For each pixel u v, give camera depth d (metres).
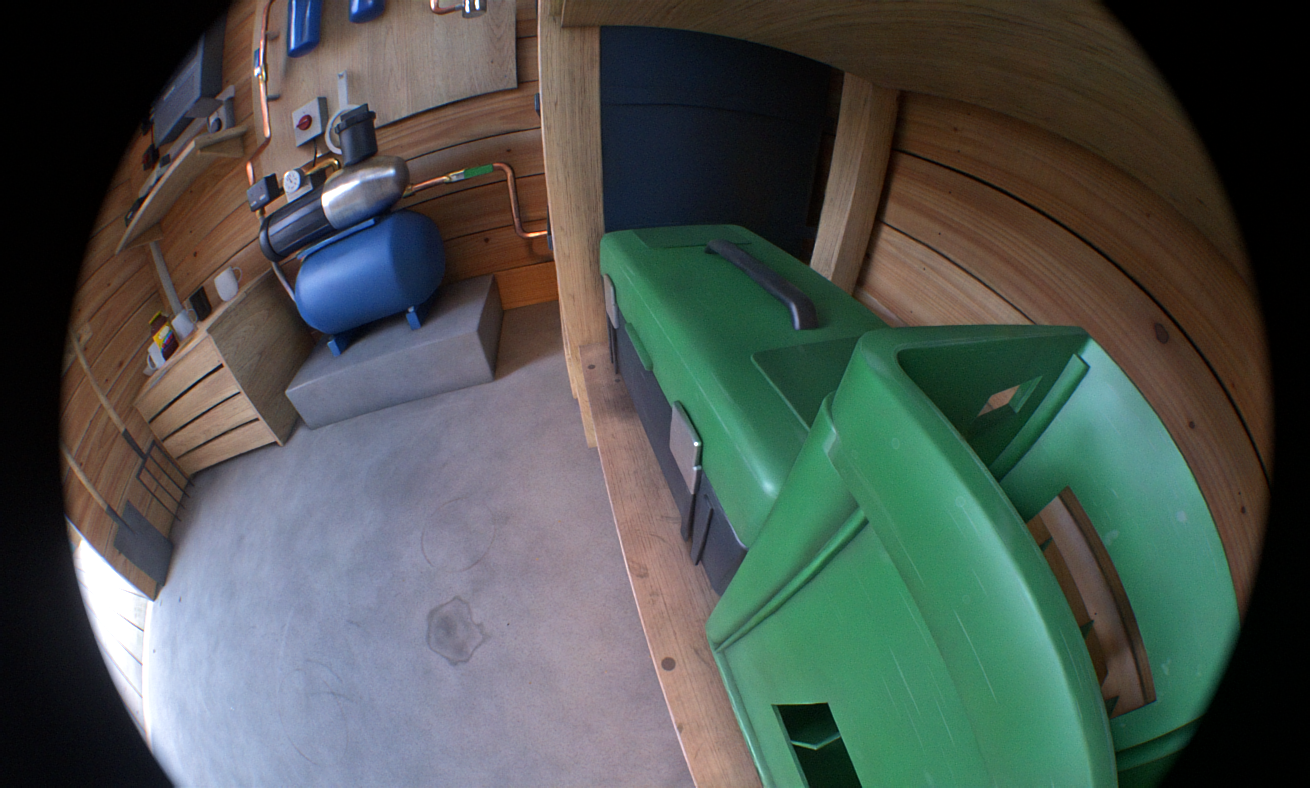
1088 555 0.217
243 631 0.284
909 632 0.060
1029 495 0.198
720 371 0.202
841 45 0.192
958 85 0.161
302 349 0.766
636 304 0.292
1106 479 0.118
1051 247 0.223
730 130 0.466
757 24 0.189
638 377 0.354
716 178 0.531
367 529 0.534
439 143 0.633
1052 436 0.172
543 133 0.295
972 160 0.283
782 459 0.159
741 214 0.596
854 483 0.069
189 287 0.349
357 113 0.359
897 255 0.504
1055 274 0.232
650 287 0.277
